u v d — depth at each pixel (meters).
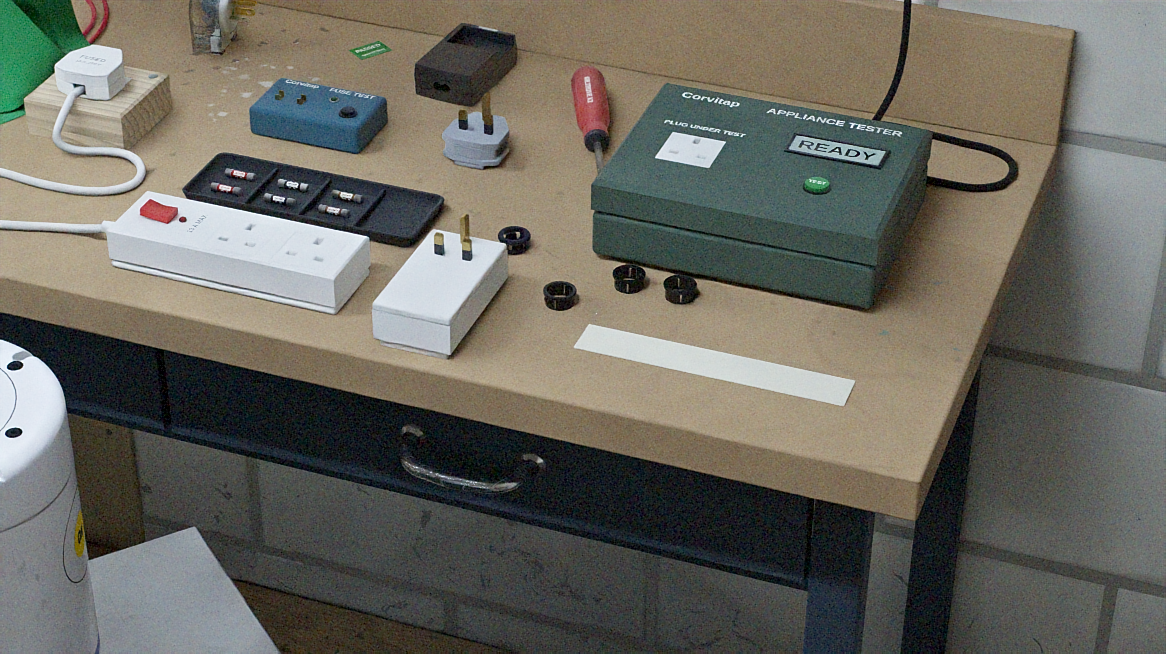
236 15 2.037
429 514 2.411
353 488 2.430
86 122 1.885
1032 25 1.875
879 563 2.236
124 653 1.476
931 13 1.891
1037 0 1.870
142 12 2.103
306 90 1.927
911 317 1.699
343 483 2.431
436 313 1.631
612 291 1.724
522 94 1.980
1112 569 2.141
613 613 2.393
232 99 1.967
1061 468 2.102
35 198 1.829
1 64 1.936
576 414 1.610
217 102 1.963
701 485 1.657
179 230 1.726
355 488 2.429
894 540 2.214
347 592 2.517
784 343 1.669
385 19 2.079
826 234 1.675
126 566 1.547
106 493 2.566
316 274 1.678
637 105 1.965
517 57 2.036
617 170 1.734
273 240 1.715
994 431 2.107
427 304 1.640
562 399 1.610
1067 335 2.027
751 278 1.718
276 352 1.678
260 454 1.824
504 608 2.447
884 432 1.581
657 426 1.590
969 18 1.884
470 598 2.457
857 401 1.611
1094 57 1.878
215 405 1.785
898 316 1.700
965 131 1.933
